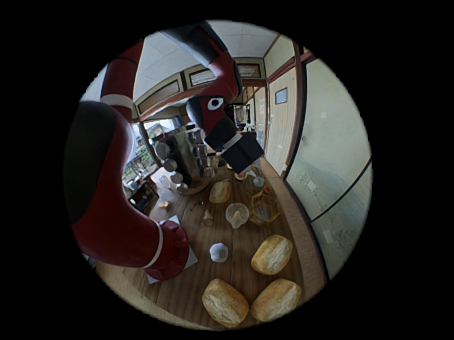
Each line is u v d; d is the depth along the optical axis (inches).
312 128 18.10
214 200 11.54
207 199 13.12
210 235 8.35
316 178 20.26
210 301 2.01
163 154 8.30
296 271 2.69
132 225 2.93
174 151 10.04
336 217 8.52
